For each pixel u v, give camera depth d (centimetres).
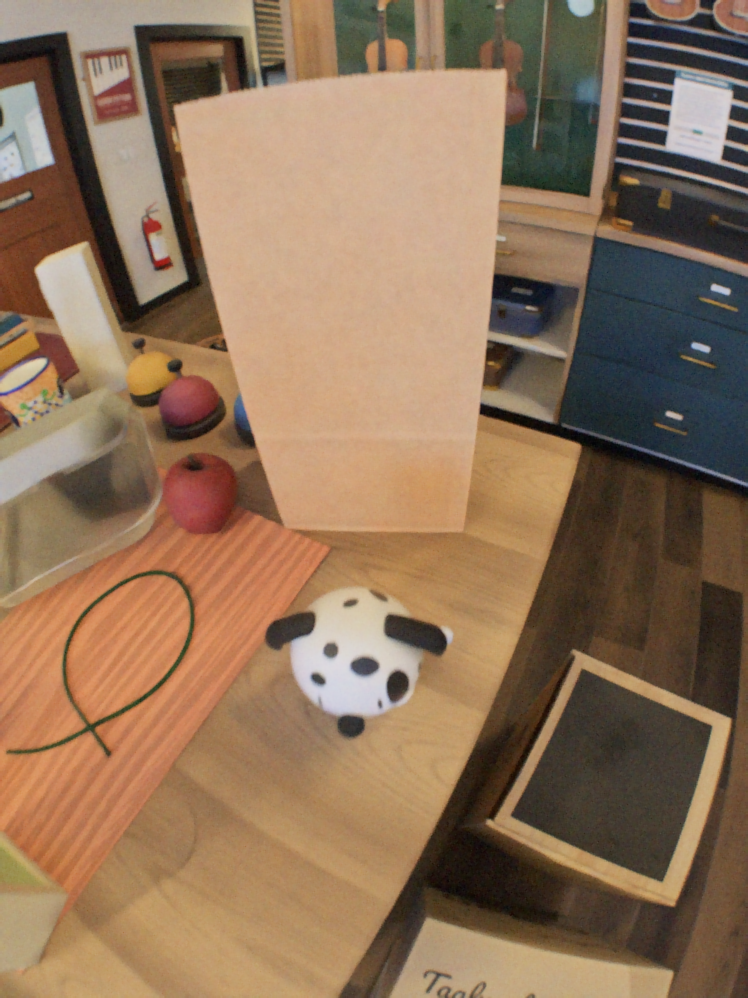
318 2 114.2
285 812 21.6
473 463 42.6
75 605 31.4
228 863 19.1
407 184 18.6
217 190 18.6
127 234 254.6
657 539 134.7
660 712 54.6
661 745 51.0
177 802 21.5
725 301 103.4
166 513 38.8
